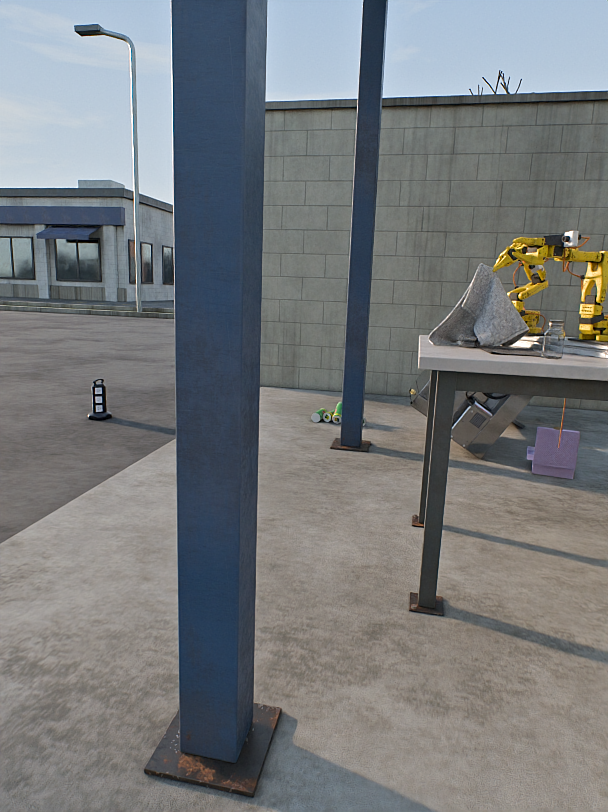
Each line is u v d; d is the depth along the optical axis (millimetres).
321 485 2664
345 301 4924
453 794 1049
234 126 845
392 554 1993
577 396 1462
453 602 1698
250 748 1122
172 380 5378
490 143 4440
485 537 2159
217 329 915
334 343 5018
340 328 4980
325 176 4752
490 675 1379
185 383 945
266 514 2303
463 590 1769
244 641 1072
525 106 4338
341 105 4587
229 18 817
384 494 2576
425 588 1645
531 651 1478
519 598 1734
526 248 1750
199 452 965
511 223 4522
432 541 1612
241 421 944
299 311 5028
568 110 4283
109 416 3799
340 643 1483
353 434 3278
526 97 4299
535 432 3843
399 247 4740
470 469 2986
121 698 1260
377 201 4704
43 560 1863
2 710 1213
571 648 1496
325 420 3941
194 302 914
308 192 4807
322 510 2365
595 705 1290
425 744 1162
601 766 1123
